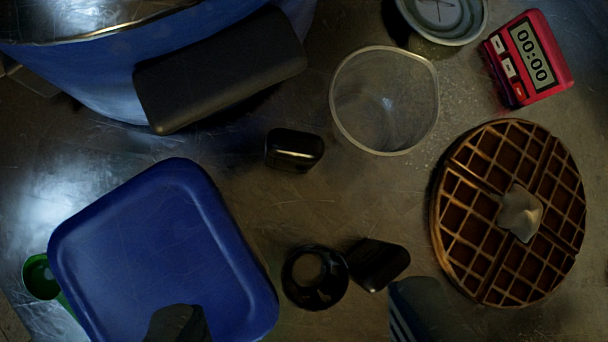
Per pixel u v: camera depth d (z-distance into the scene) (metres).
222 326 0.202
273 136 0.273
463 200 0.357
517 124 0.361
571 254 0.364
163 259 0.202
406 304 0.094
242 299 0.204
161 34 0.168
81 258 0.198
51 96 0.315
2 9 0.137
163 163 0.204
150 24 0.159
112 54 0.172
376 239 0.343
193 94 0.188
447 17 0.372
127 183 0.203
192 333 0.096
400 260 0.273
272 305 0.202
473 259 0.348
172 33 0.172
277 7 0.196
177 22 0.164
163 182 0.203
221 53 0.190
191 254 0.203
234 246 0.203
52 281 0.333
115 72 0.195
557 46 0.318
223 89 0.189
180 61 0.188
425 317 0.087
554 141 0.365
